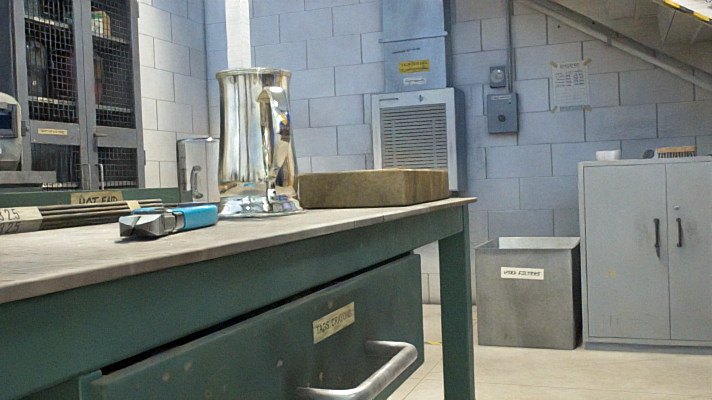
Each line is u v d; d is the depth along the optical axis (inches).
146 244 13.39
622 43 159.62
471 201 34.45
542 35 168.50
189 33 194.37
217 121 201.24
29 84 117.07
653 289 122.83
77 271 9.37
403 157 170.54
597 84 164.49
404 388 108.62
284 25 192.61
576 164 166.89
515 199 172.27
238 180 23.50
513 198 172.43
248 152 23.47
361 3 184.55
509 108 168.52
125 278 10.91
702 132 157.00
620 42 159.78
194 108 195.70
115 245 13.44
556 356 123.96
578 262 139.71
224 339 13.05
